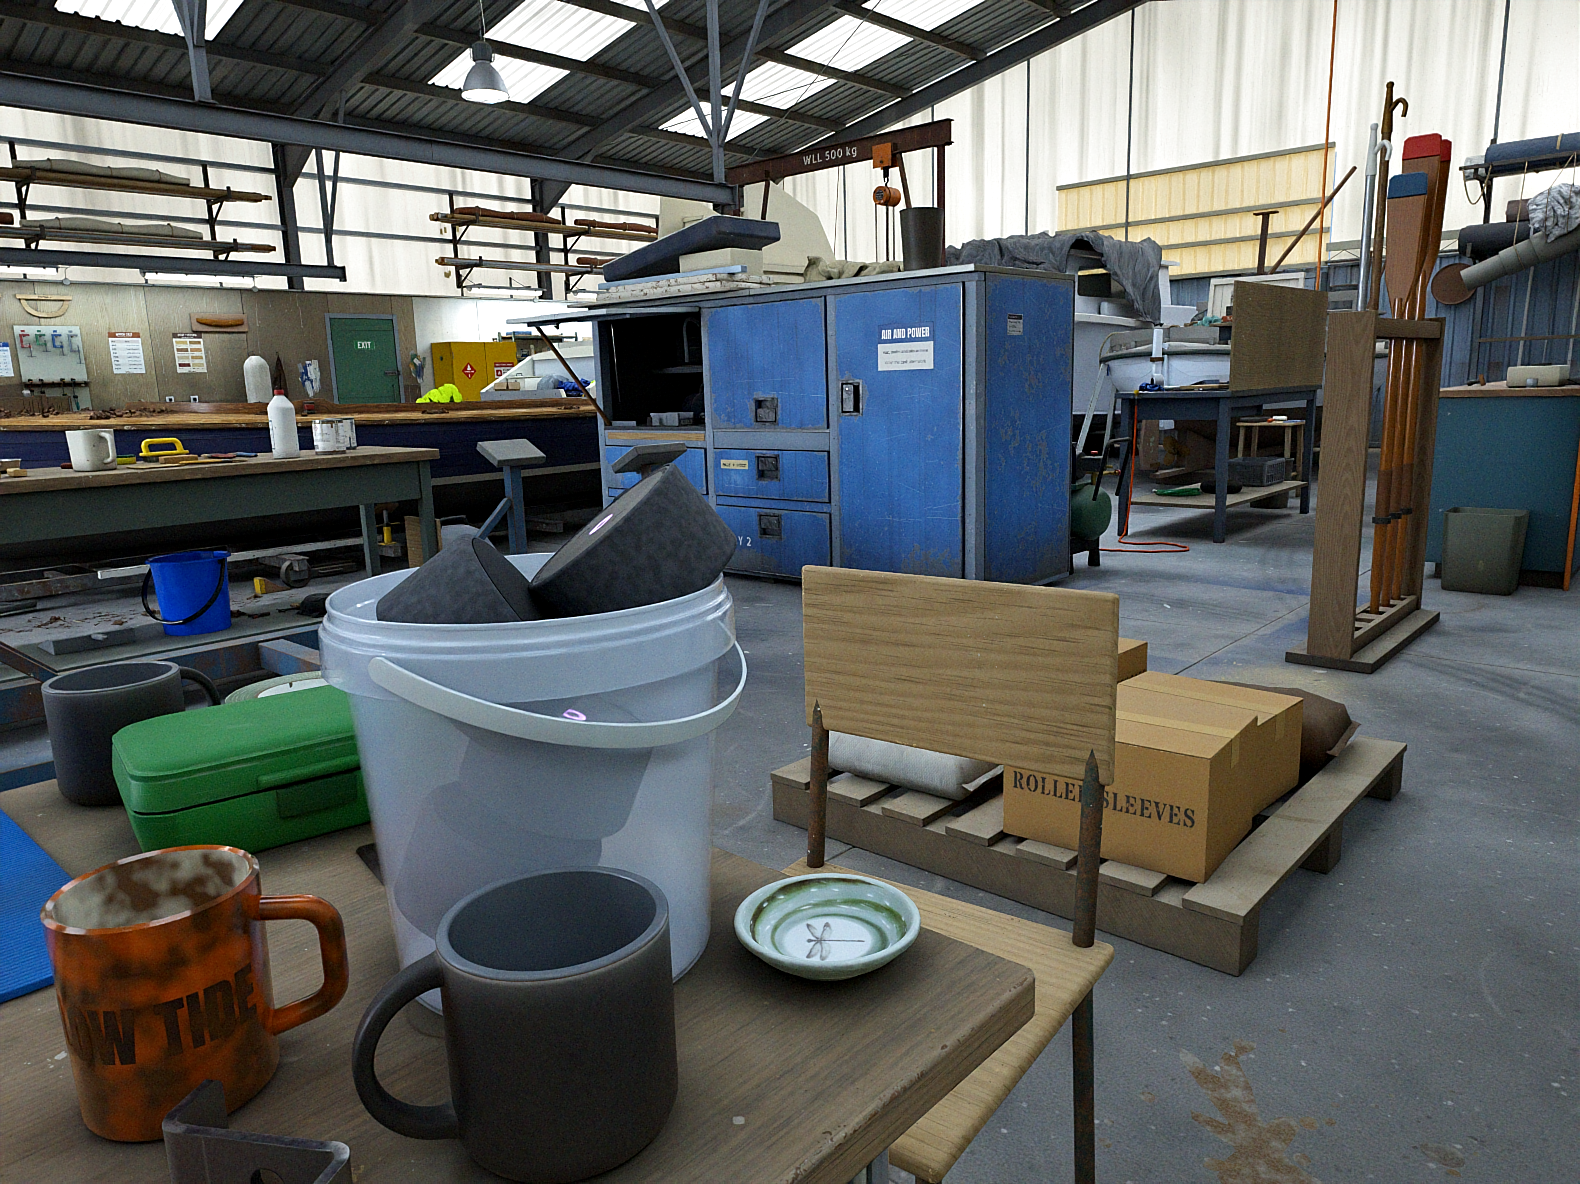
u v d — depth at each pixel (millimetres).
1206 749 1917
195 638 3720
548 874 459
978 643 1138
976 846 2171
